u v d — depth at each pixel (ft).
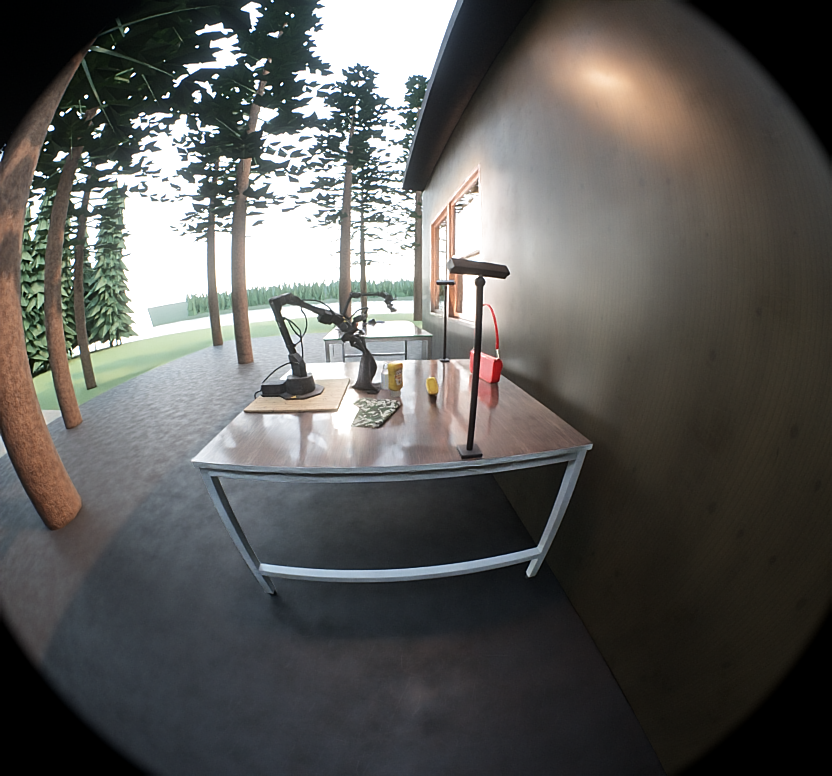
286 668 1.842
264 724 0.977
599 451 2.693
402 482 5.849
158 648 1.294
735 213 0.711
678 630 0.955
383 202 26.054
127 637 1.111
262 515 4.510
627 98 1.075
